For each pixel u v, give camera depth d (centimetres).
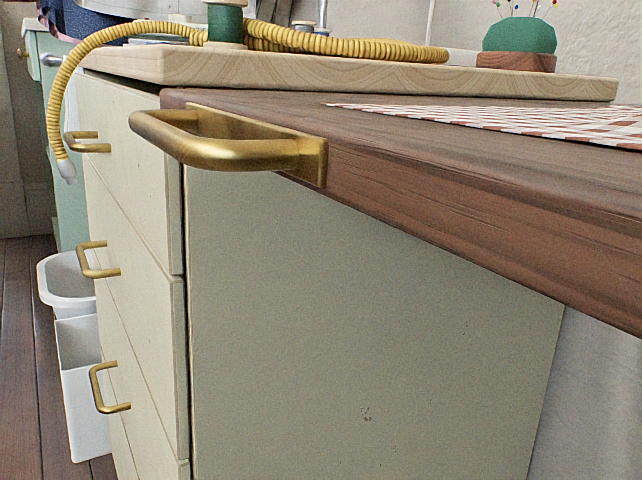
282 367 39.7
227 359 37.0
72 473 99.5
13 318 156.3
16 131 215.6
